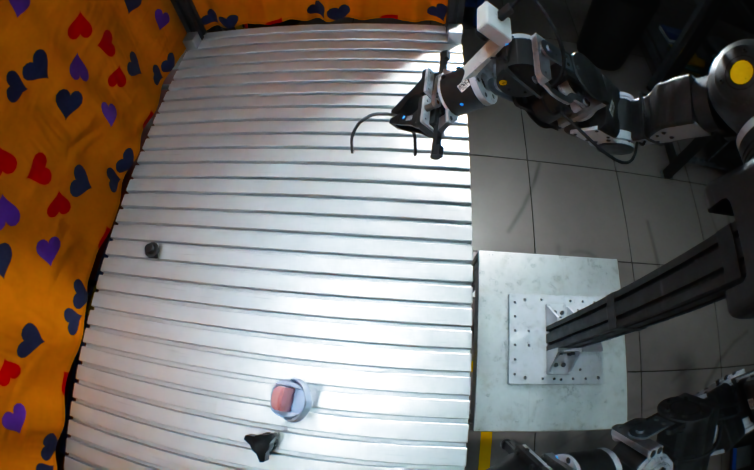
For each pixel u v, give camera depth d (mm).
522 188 1560
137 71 790
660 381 1212
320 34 944
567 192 1542
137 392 621
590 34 1712
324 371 625
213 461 582
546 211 1514
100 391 622
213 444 583
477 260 972
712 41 1607
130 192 801
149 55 842
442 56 501
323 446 578
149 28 806
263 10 932
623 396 800
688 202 1489
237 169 790
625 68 1825
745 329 1238
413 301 668
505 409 818
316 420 595
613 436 334
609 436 1160
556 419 798
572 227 1480
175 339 658
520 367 843
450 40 896
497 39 344
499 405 823
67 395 844
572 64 382
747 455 895
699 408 310
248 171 786
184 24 922
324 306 668
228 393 617
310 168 779
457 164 762
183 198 773
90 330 670
